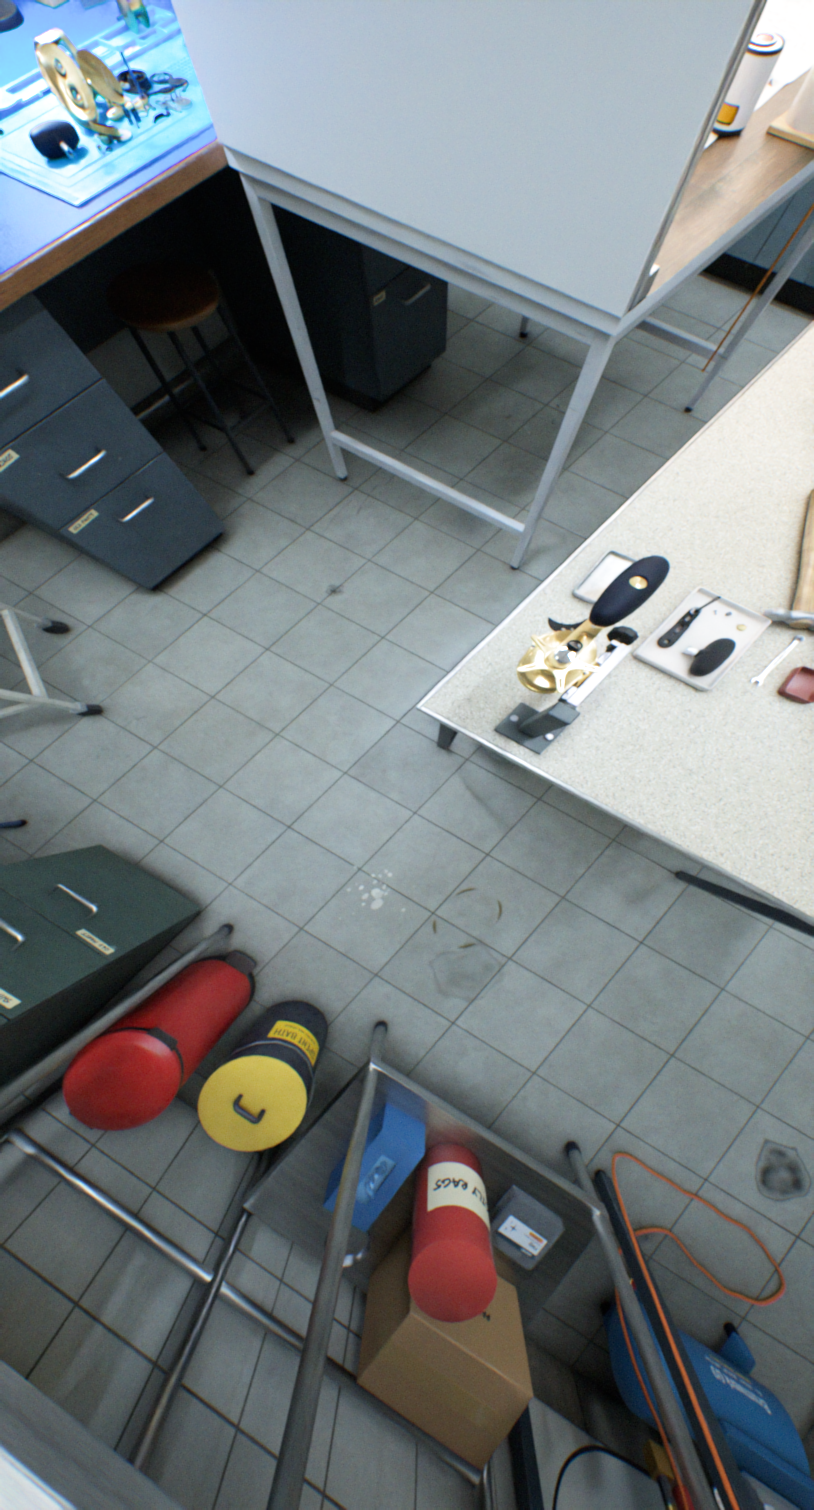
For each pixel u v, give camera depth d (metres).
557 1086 1.127
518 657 0.532
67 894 0.922
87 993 0.862
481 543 1.457
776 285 1.161
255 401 1.575
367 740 1.315
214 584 1.422
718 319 1.661
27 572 1.429
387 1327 0.773
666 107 0.442
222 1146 1.063
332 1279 0.568
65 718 1.327
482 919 1.211
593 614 0.294
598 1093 1.124
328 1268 0.580
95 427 0.909
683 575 0.556
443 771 1.296
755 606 0.548
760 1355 1.014
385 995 1.170
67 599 1.409
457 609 1.406
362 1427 0.752
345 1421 0.749
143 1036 0.831
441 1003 1.166
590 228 0.556
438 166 0.581
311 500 1.489
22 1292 0.697
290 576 1.429
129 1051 0.811
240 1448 0.666
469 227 0.625
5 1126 0.844
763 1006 1.167
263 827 1.261
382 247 0.725
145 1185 0.911
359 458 1.525
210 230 1.213
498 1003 1.167
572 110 0.476
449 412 1.568
